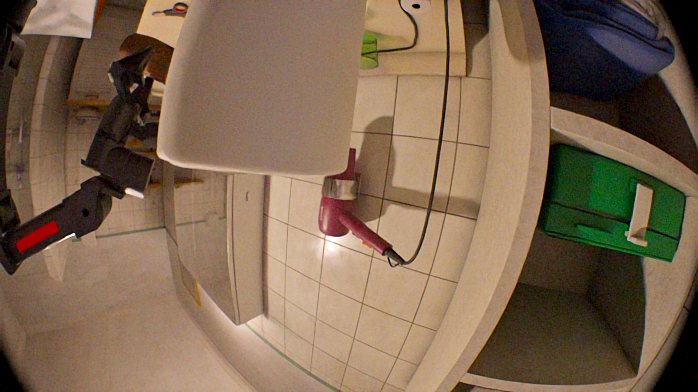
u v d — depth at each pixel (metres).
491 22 0.260
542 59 0.098
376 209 0.515
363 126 0.520
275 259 0.739
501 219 0.180
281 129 0.083
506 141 0.205
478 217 0.371
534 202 0.118
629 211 0.070
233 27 0.067
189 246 0.897
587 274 0.215
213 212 0.681
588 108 0.205
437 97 0.415
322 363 0.661
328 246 0.601
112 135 0.180
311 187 0.621
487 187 0.324
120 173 0.189
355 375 0.580
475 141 0.380
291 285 0.703
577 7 0.069
